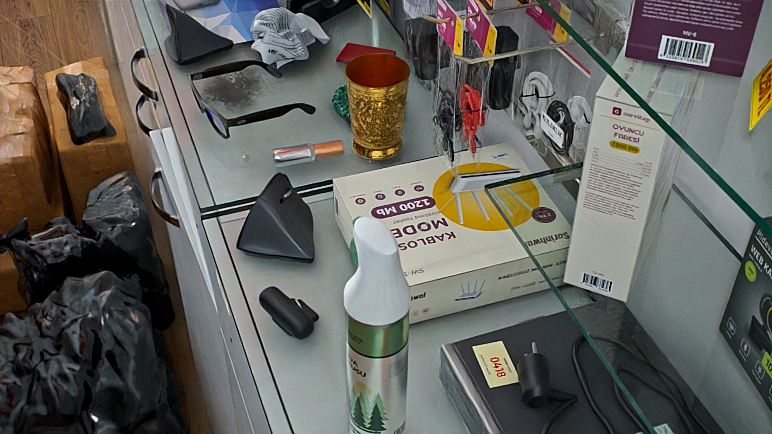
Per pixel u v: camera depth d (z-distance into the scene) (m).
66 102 2.507
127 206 2.231
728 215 0.891
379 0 1.534
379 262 0.777
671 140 0.761
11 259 2.370
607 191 0.769
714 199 0.906
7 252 2.388
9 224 2.394
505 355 0.970
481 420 0.911
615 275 0.819
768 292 0.723
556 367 0.958
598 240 0.804
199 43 1.483
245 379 1.155
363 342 0.835
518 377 0.927
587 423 0.907
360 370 0.862
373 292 0.798
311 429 0.981
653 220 0.833
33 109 2.451
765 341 0.737
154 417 1.957
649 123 0.714
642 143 0.728
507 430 0.901
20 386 1.907
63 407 1.857
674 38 0.658
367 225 0.793
